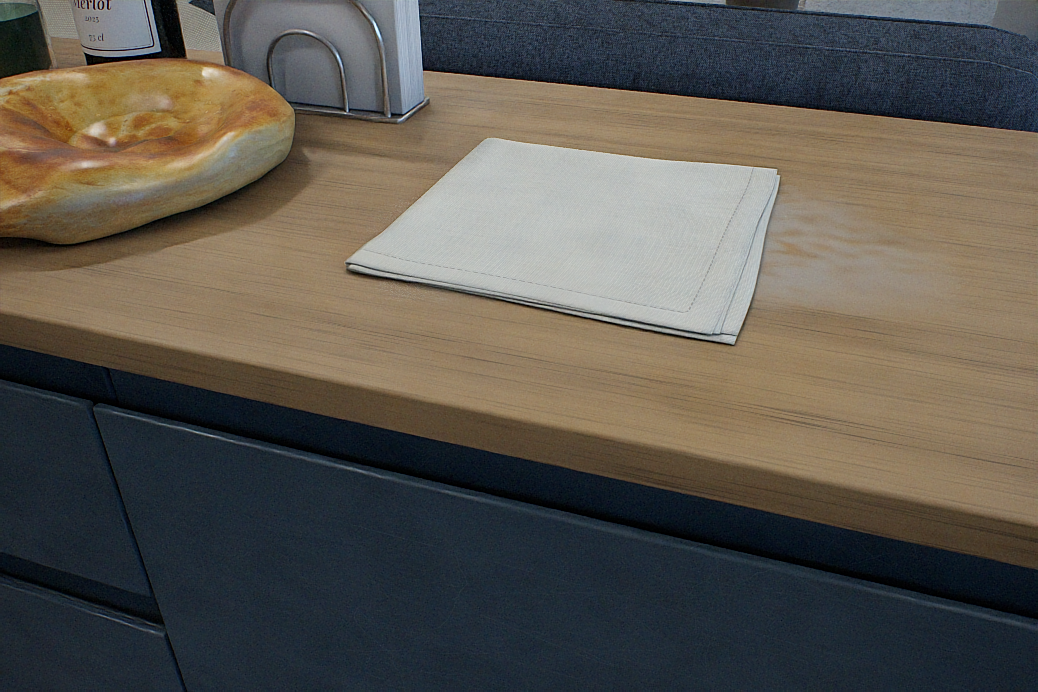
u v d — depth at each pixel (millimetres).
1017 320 420
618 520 403
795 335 410
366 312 429
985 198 535
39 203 470
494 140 605
